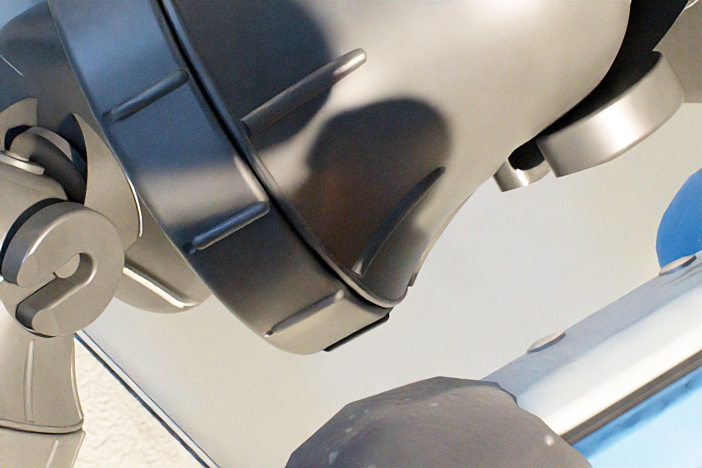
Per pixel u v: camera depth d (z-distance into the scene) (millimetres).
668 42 214
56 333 311
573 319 276
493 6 177
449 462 79
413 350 312
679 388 84
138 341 386
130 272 340
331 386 339
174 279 335
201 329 363
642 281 260
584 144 188
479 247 283
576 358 85
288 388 351
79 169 323
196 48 173
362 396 333
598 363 84
